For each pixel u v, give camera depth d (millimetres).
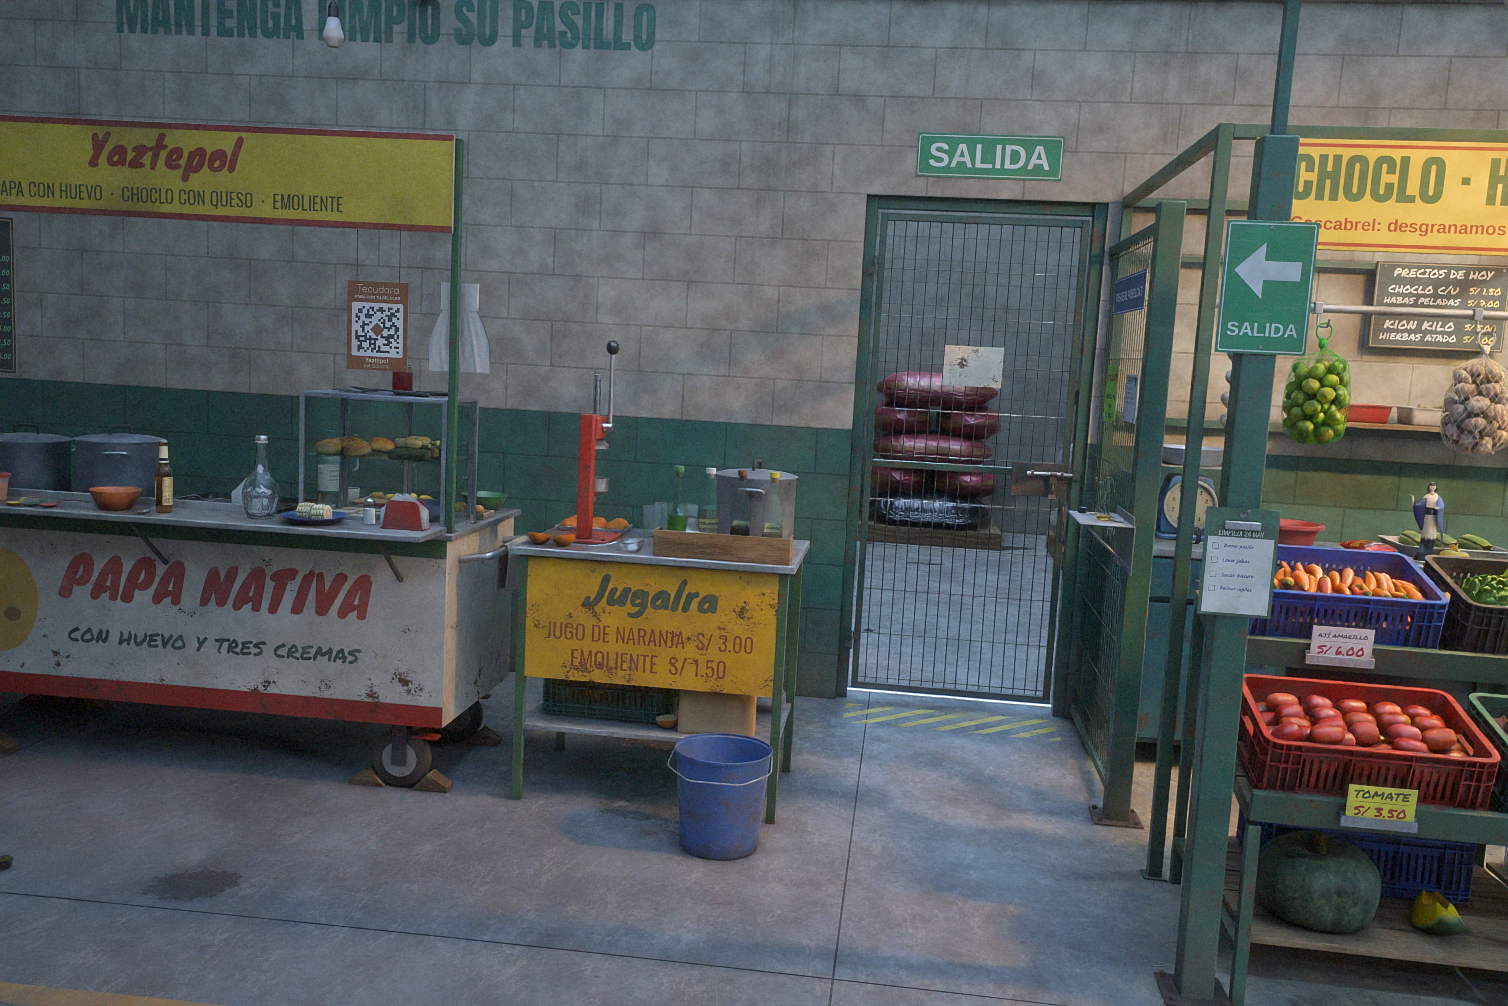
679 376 5653
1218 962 3382
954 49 5356
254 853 3743
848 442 5594
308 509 4033
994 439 11624
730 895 3619
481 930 3330
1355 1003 3208
